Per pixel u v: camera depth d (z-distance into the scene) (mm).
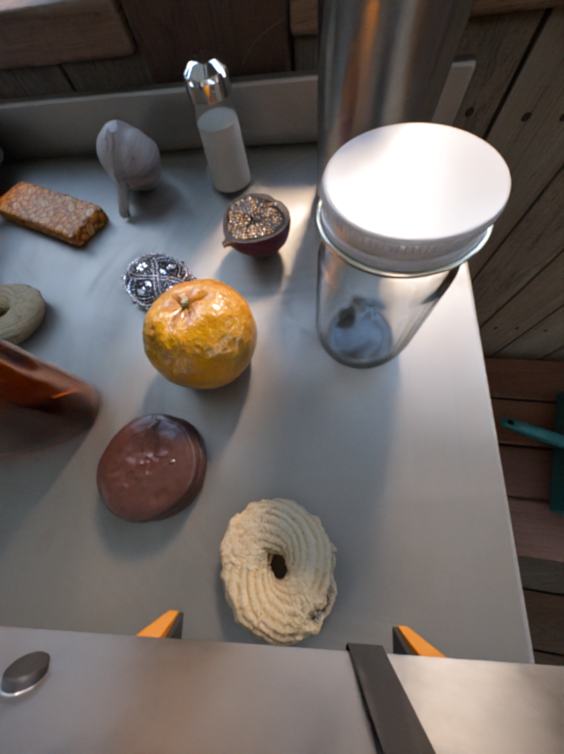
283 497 160
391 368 181
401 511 150
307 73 234
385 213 87
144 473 153
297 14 215
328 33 148
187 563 153
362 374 182
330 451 166
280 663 51
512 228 382
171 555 155
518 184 325
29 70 282
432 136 99
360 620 135
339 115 173
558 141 283
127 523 164
